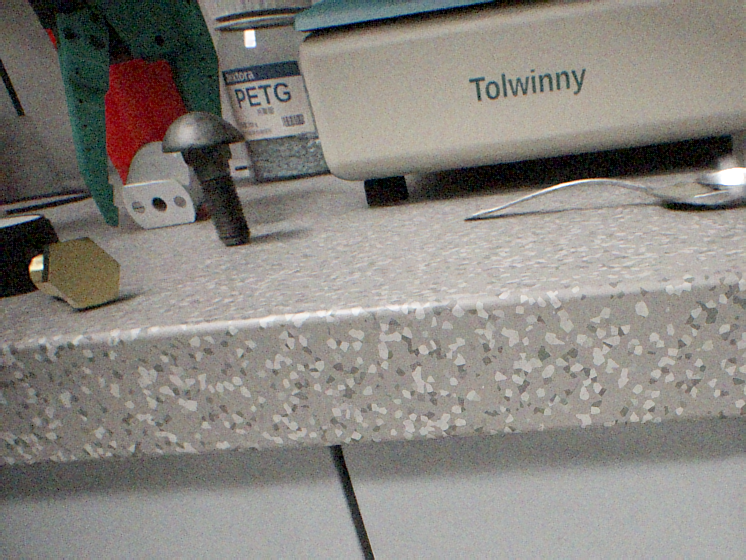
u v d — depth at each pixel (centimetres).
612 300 17.5
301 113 47.5
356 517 27.7
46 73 76.2
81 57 31.4
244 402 20.1
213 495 27.1
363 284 20.4
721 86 28.6
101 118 33.5
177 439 21.1
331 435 20.5
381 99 30.0
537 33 28.1
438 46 28.7
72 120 33.1
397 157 31.3
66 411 20.9
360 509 26.9
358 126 30.6
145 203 35.7
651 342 18.1
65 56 31.1
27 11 73.0
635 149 40.7
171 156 36.6
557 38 28.2
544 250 21.4
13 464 22.2
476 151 30.9
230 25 45.1
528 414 19.6
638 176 31.8
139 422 20.9
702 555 26.7
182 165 36.5
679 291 17.2
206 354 19.4
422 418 19.9
